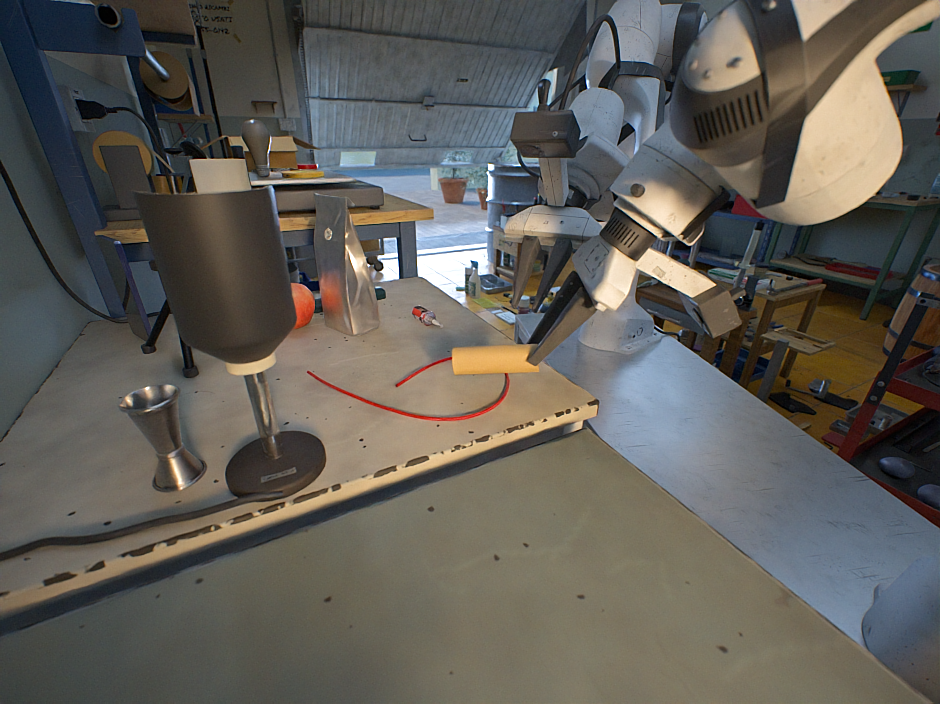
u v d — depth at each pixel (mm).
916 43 2650
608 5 4086
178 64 1252
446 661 267
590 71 722
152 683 255
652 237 409
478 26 3659
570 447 455
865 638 454
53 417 498
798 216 317
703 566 328
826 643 278
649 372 983
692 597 306
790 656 271
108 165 794
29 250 618
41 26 640
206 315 302
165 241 280
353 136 4321
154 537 349
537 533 355
